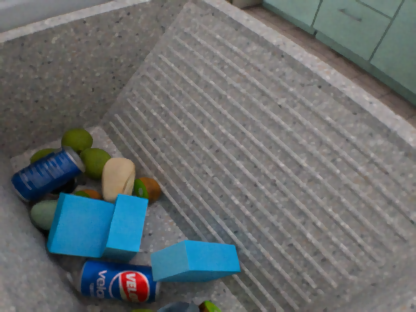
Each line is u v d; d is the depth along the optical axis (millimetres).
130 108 641
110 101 666
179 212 561
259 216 477
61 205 472
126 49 576
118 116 662
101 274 452
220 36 517
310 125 430
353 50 1740
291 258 446
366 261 387
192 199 550
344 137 403
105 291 446
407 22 1382
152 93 605
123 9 502
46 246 497
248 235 484
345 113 405
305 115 437
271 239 462
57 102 589
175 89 569
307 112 435
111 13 496
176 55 567
